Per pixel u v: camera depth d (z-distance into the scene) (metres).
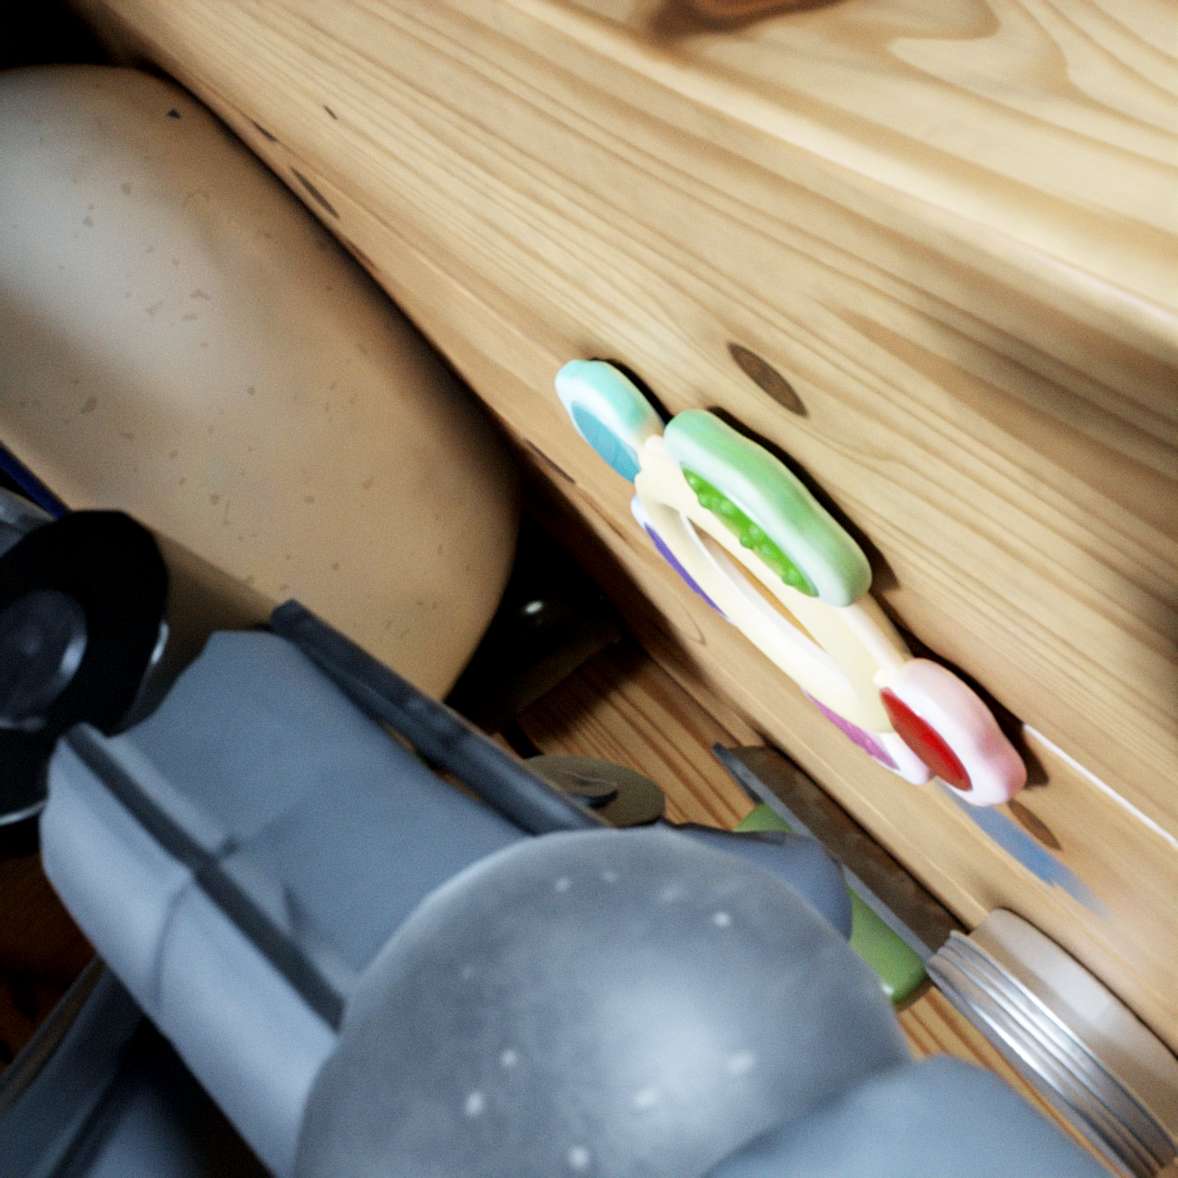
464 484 0.385
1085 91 0.079
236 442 0.324
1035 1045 0.261
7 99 0.343
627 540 0.346
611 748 0.638
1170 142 0.074
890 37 0.089
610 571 0.462
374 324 0.357
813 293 0.105
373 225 0.278
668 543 0.215
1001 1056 0.498
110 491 0.309
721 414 0.160
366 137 0.208
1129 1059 0.259
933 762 0.175
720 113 0.094
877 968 0.421
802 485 0.148
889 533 0.141
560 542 0.552
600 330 0.179
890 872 0.419
